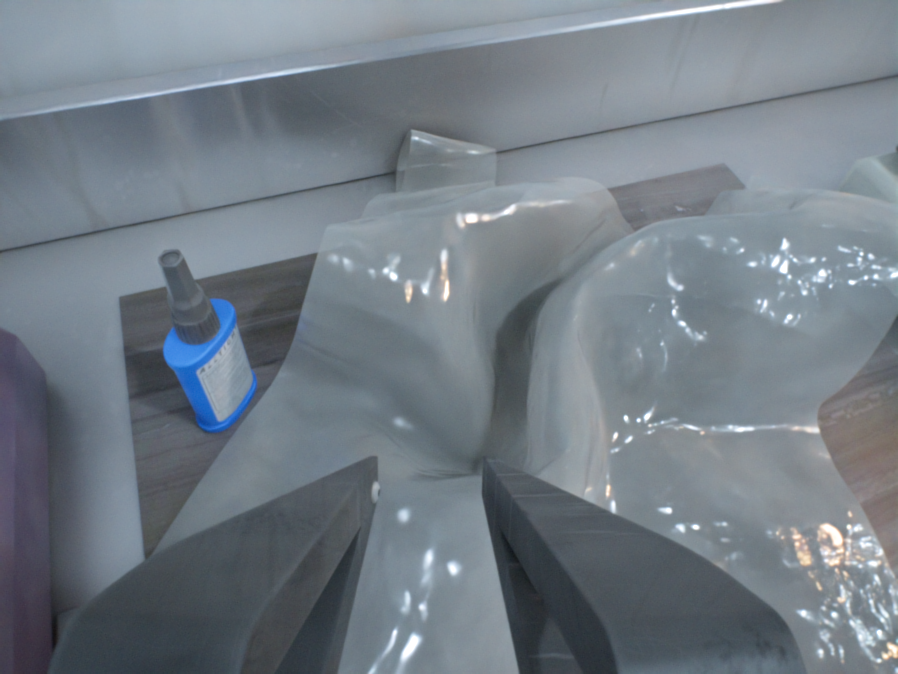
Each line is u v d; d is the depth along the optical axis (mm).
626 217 437
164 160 384
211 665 65
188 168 394
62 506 305
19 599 246
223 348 295
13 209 375
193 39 370
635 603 73
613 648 66
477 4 414
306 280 391
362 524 127
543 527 97
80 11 338
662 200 449
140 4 346
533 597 113
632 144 489
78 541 296
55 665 65
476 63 407
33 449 296
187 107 364
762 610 70
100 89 349
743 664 66
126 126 360
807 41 493
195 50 375
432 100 417
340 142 418
